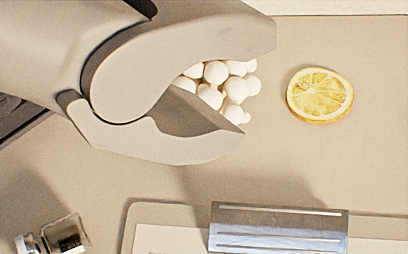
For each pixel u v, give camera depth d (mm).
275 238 651
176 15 456
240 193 687
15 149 719
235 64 666
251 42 486
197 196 687
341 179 690
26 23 412
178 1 473
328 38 771
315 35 773
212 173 698
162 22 448
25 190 696
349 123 719
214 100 649
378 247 651
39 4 417
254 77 681
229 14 467
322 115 719
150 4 475
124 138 460
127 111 453
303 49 765
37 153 716
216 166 702
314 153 705
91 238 670
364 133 713
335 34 773
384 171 692
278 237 649
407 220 663
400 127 715
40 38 418
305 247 648
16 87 432
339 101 727
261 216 654
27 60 419
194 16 455
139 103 455
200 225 669
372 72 748
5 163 711
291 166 699
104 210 683
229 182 693
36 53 420
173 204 680
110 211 682
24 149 718
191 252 655
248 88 663
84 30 433
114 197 689
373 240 654
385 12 784
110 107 446
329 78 742
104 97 442
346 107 723
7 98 683
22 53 416
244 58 486
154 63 449
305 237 647
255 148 710
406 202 676
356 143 708
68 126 729
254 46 489
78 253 663
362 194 682
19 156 715
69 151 715
